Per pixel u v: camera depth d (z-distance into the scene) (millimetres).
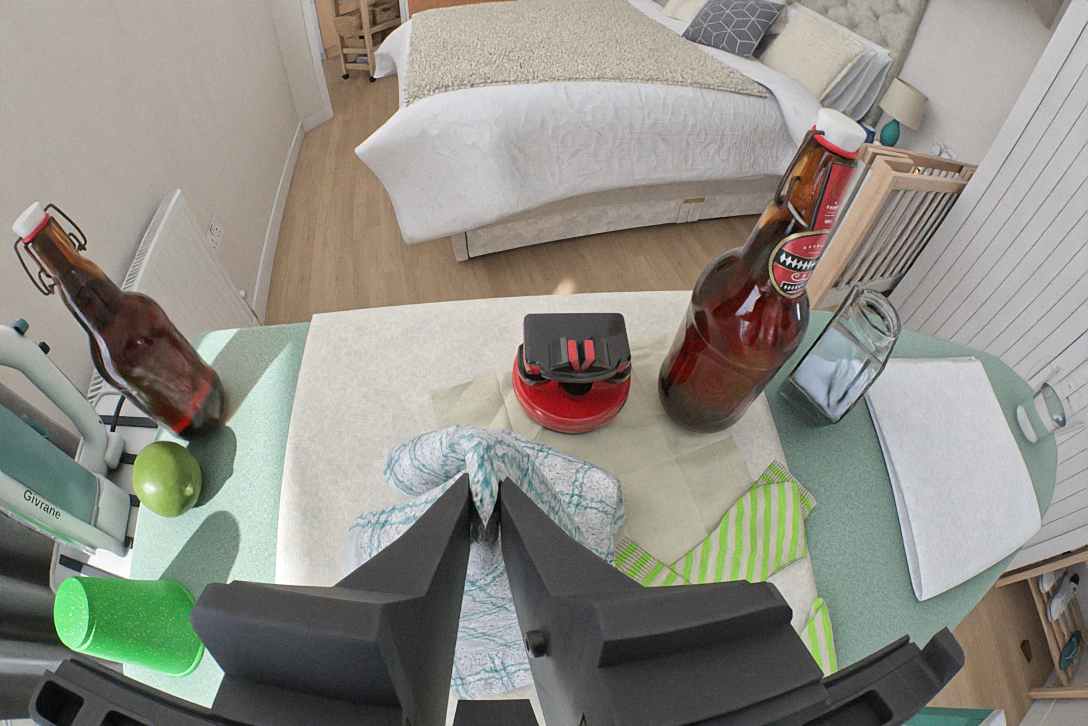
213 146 1092
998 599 898
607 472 283
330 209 1848
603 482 271
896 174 778
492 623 157
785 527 275
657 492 302
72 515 196
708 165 1430
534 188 1270
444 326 374
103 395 338
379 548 127
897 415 330
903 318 1288
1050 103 465
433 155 1184
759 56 1585
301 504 281
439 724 66
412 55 1349
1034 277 696
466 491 106
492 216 1249
